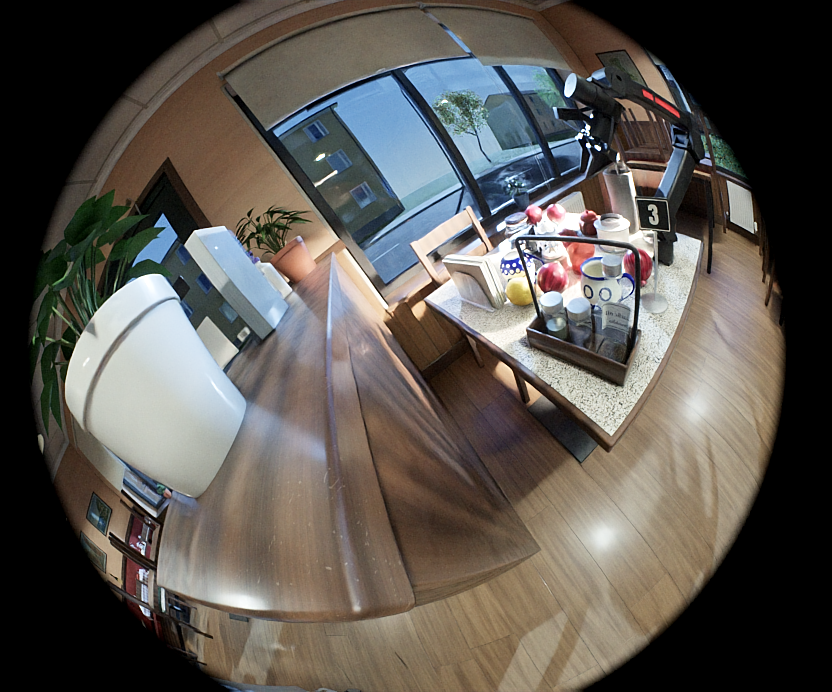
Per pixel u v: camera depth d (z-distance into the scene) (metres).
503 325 0.495
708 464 0.251
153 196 0.563
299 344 0.185
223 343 1.133
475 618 0.459
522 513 0.728
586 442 0.755
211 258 0.253
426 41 0.542
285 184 0.869
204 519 0.080
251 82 0.457
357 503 0.062
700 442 0.340
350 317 0.359
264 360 0.232
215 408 0.124
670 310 0.240
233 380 0.289
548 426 0.921
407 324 1.399
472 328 0.549
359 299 0.767
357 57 0.556
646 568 0.218
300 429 0.092
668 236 0.235
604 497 0.560
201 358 0.129
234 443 0.126
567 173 1.378
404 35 0.494
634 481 0.509
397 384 0.349
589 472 0.673
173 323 0.107
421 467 0.177
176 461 0.088
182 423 0.096
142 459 0.069
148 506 1.436
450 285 0.767
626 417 0.219
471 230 1.417
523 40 0.499
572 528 0.560
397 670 0.303
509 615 0.412
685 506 0.252
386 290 1.438
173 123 0.371
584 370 0.310
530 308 0.480
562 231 0.489
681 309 0.220
